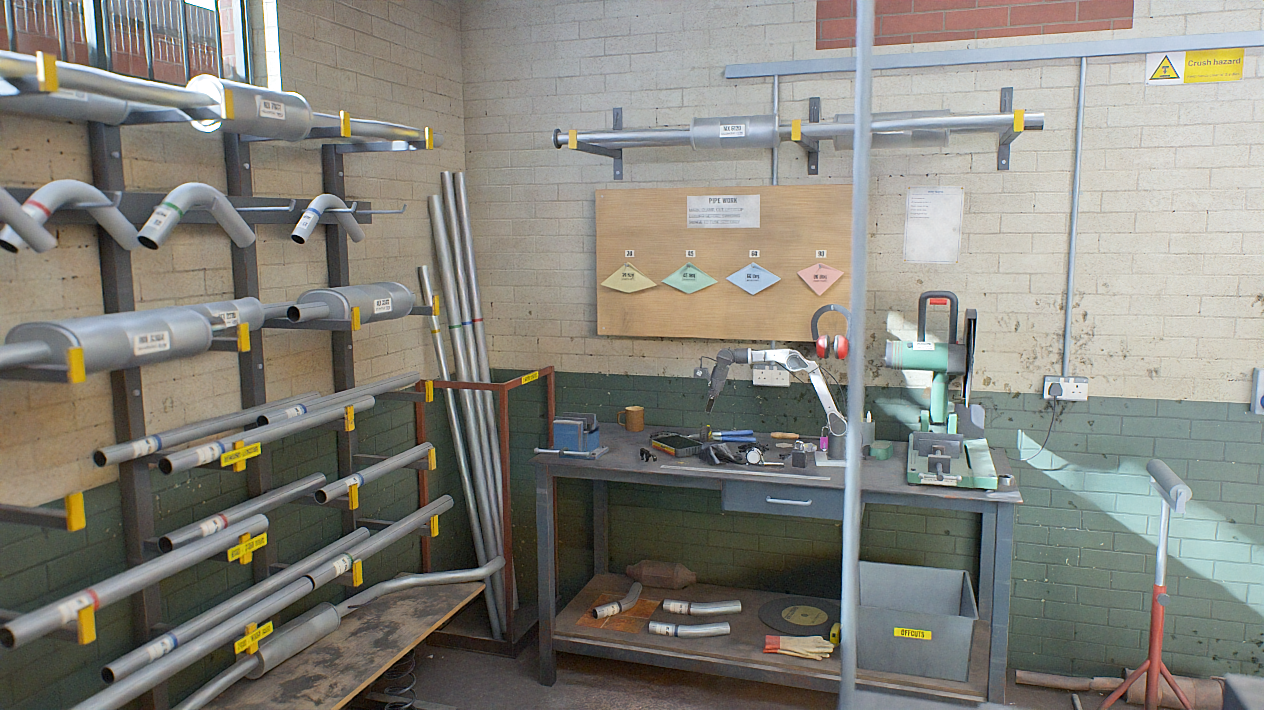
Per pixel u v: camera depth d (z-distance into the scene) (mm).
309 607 3060
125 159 2294
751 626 3440
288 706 2513
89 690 2247
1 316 1998
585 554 4059
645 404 3871
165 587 2465
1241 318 3131
